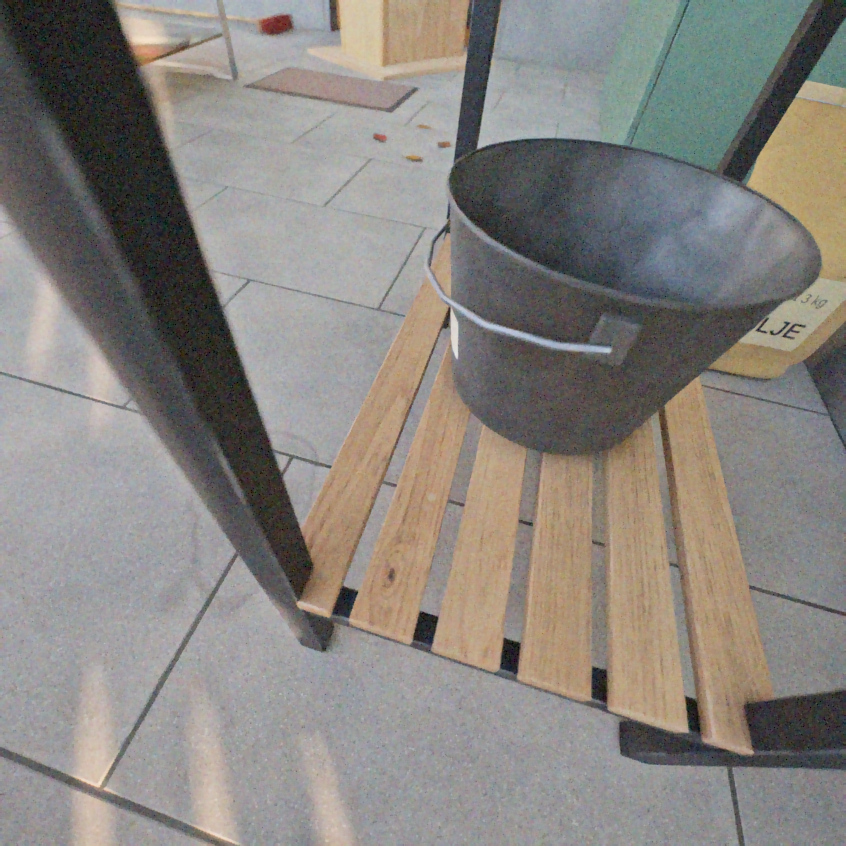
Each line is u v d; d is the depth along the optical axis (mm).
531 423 381
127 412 656
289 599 310
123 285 102
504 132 1677
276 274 926
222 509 204
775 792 415
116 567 506
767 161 612
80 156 83
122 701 424
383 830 378
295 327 816
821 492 654
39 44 72
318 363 756
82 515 544
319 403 696
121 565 508
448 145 1516
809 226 623
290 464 618
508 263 274
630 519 377
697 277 411
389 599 318
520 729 433
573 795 403
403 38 2166
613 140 1171
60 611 472
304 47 2401
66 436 620
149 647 455
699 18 843
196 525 547
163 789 385
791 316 692
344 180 1271
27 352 722
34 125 77
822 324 691
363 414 432
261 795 387
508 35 2515
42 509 546
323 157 1375
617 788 408
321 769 402
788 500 640
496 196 424
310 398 702
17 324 765
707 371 821
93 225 91
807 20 433
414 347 505
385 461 397
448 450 411
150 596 488
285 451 631
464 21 2331
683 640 500
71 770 388
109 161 89
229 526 220
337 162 1357
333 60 2212
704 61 886
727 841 390
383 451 405
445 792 398
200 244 121
